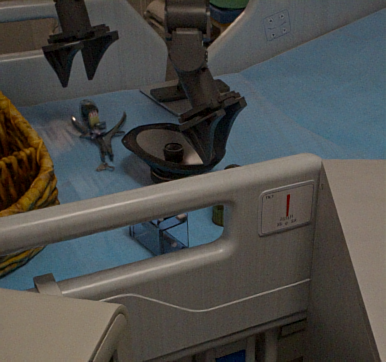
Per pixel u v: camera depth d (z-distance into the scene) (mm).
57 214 943
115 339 762
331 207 1018
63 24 1362
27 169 1242
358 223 952
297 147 1636
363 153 1609
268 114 1774
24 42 2371
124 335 793
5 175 1203
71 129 1653
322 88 1848
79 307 751
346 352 921
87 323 731
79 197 1418
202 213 1385
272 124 1728
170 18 1230
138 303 1075
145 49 1893
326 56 1972
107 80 1887
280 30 2060
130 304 1069
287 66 1973
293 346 1670
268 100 1854
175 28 1243
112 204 973
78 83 1853
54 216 941
